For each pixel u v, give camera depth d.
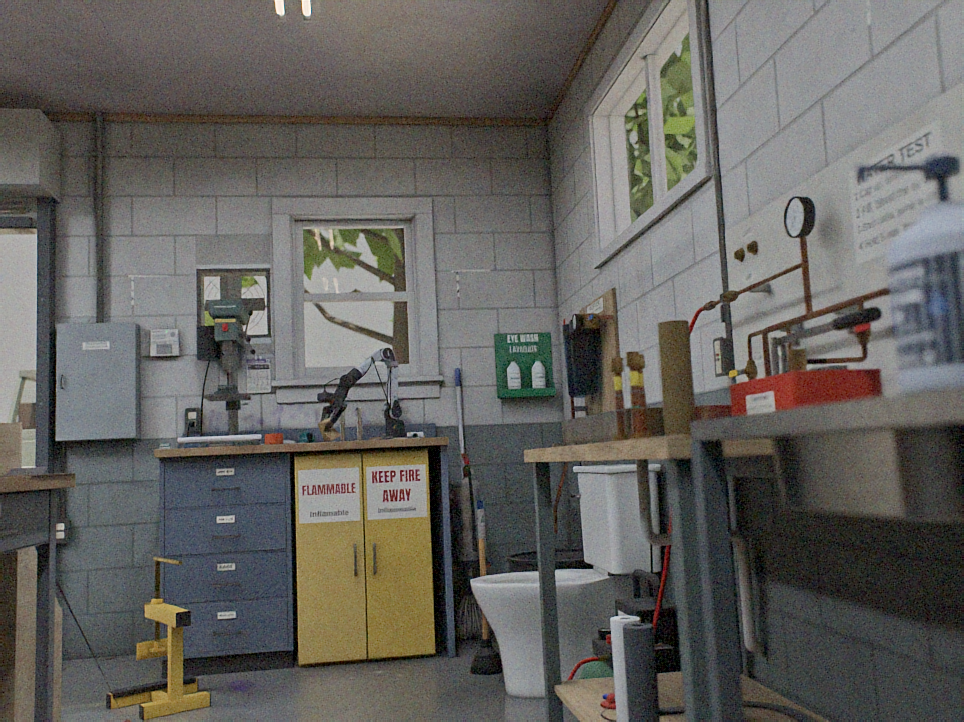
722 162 2.632
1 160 4.178
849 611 2.030
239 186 4.611
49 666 2.333
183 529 3.802
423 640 3.873
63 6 3.520
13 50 3.861
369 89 4.398
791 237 2.029
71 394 4.293
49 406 4.294
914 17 1.742
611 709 2.201
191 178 4.583
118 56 3.949
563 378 4.686
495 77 4.326
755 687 2.348
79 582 4.291
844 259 1.951
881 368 1.828
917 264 0.861
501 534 4.587
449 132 4.797
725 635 1.291
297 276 4.684
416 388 4.600
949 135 1.607
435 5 3.624
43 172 4.247
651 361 3.302
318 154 4.687
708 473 1.315
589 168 4.005
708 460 1.317
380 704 3.178
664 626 2.780
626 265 3.565
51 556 2.366
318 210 4.636
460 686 3.376
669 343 1.886
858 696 2.007
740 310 2.473
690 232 2.891
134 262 4.496
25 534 2.187
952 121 1.598
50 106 4.447
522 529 4.605
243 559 3.821
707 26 2.695
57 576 4.281
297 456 3.892
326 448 3.872
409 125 4.771
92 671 3.970
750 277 2.404
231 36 3.808
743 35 2.475
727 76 2.583
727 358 2.561
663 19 3.139
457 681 3.454
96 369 4.321
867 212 1.860
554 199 4.768
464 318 4.691
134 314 4.467
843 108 1.992
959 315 0.835
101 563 4.314
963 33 1.608
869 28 1.891
